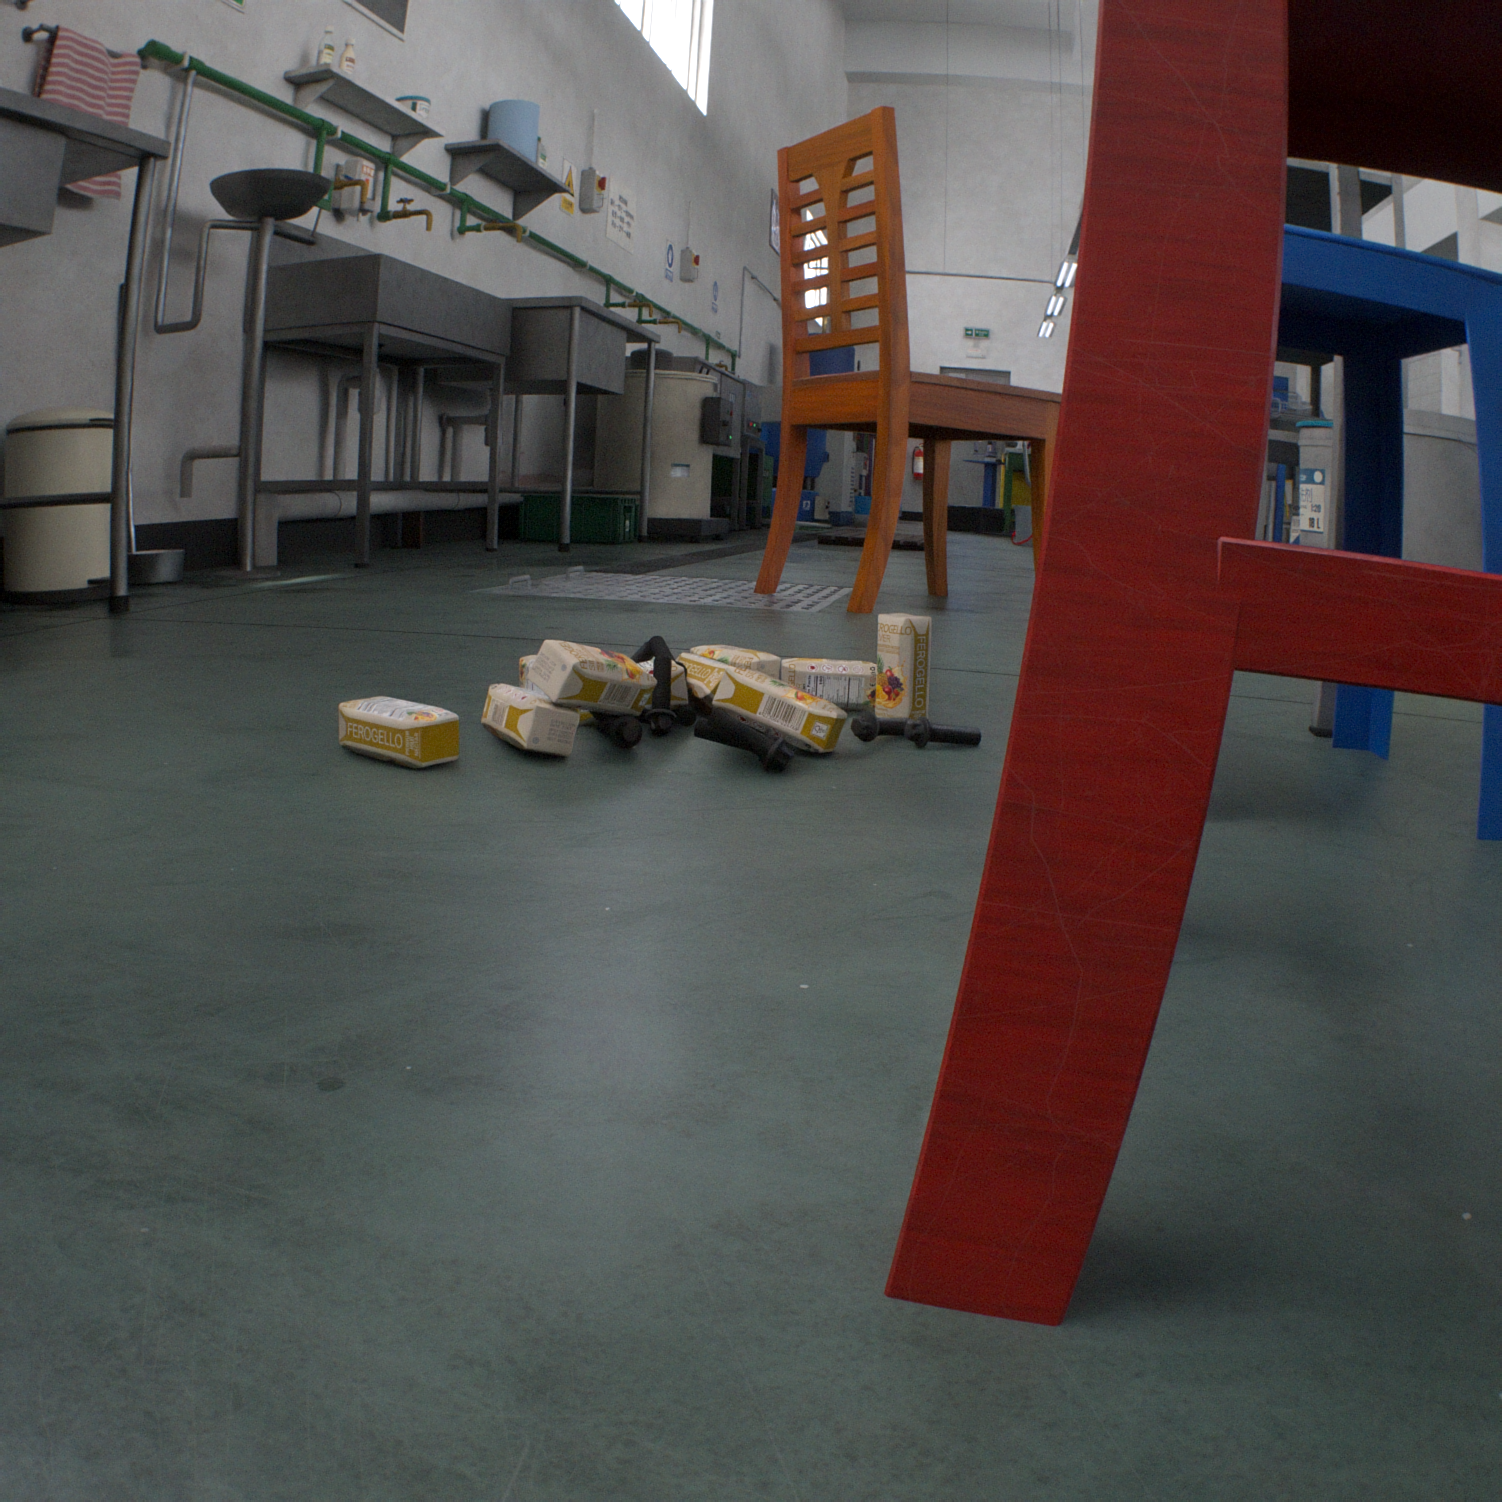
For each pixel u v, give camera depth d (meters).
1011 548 6.836
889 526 2.194
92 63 1.921
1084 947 0.273
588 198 5.251
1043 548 0.268
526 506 4.537
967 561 4.674
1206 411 0.250
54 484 1.949
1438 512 2.024
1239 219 0.241
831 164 2.195
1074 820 0.271
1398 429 0.996
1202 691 0.258
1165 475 0.255
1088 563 0.264
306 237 2.635
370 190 3.217
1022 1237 0.284
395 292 2.865
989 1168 0.285
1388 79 0.420
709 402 4.898
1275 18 0.229
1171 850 0.264
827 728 0.955
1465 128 0.438
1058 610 0.267
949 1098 0.287
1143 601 0.260
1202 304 0.247
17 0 1.692
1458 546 2.031
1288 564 0.247
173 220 2.389
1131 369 0.255
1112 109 0.248
